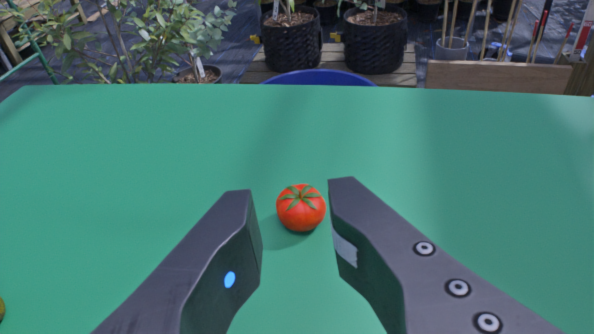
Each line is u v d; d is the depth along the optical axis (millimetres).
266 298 375
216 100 678
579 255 372
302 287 381
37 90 804
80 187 534
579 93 1336
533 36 1155
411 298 76
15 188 548
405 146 530
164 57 1091
